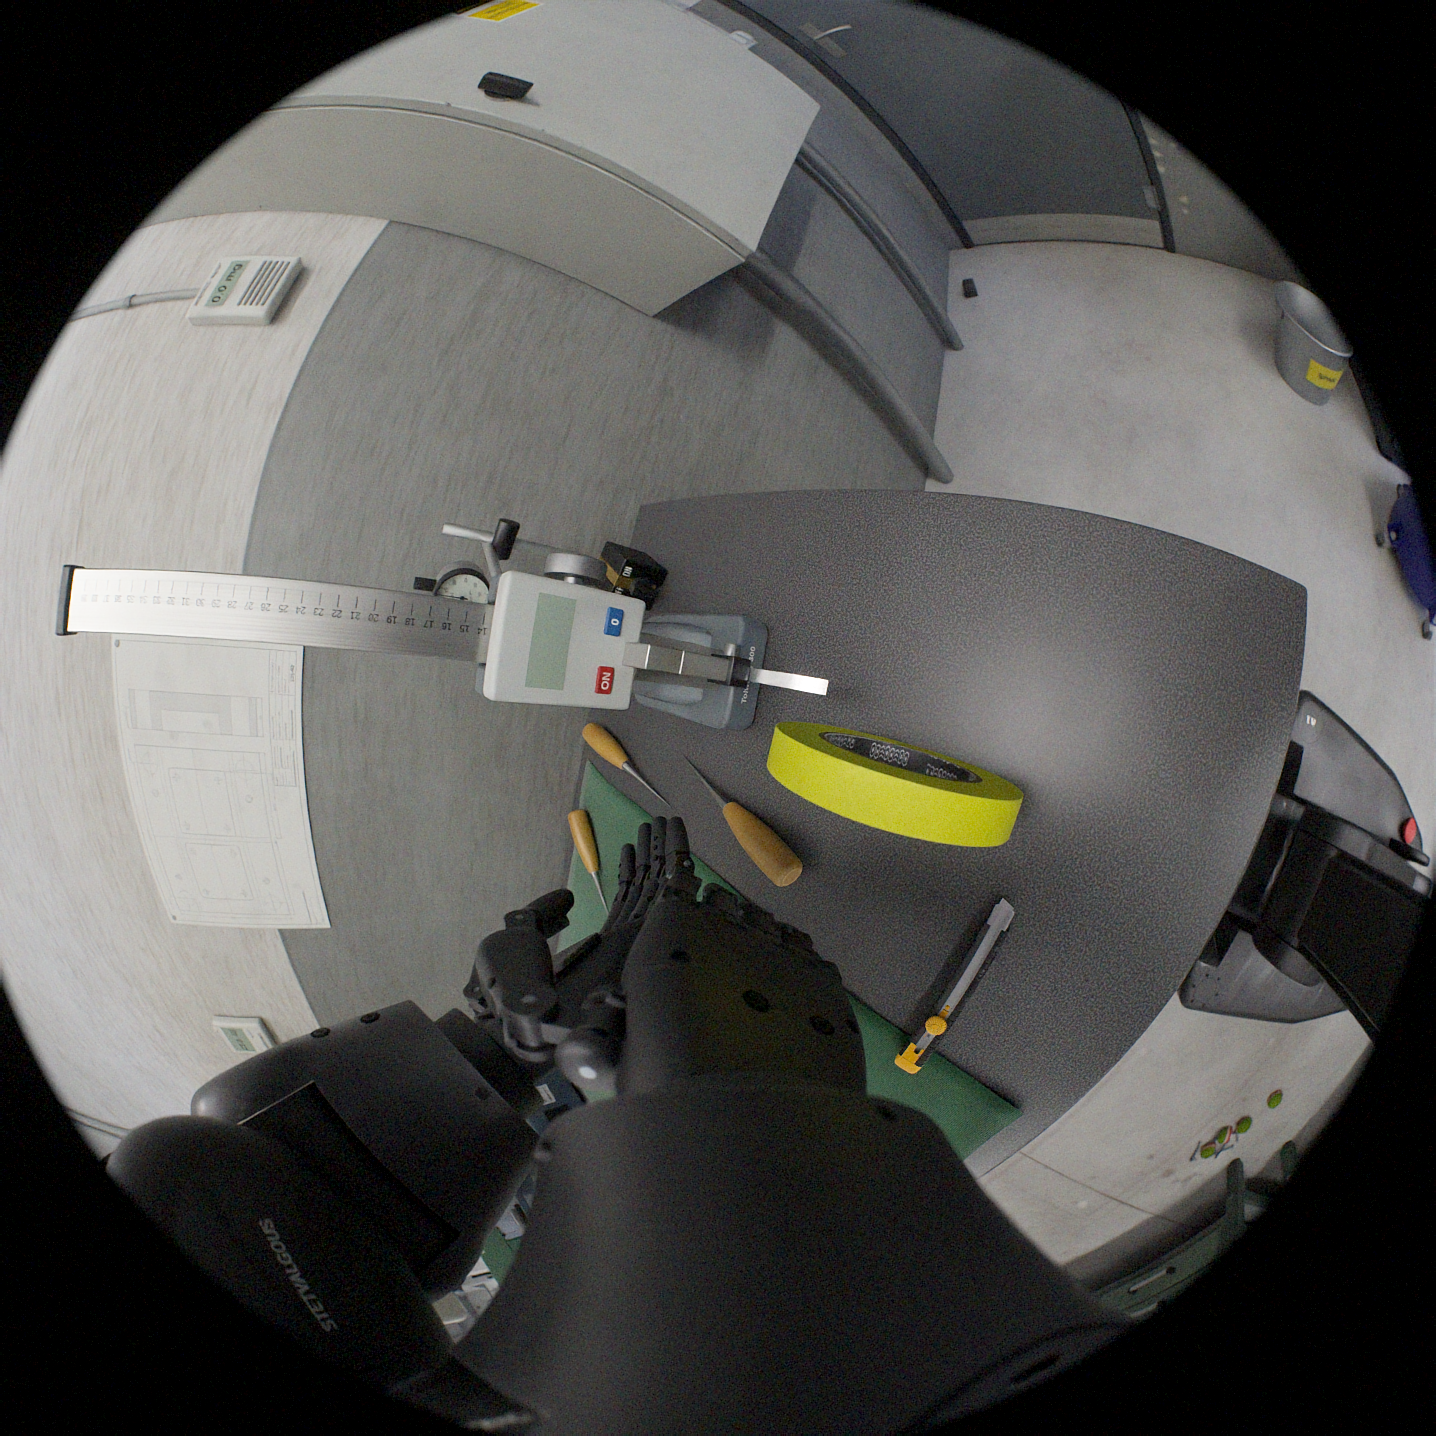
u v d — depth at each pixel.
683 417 0.542
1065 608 0.173
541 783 0.608
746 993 0.097
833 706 0.288
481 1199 0.063
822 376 0.669
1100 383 0.574
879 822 0.137
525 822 0.610
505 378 0.375
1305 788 0.165
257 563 0.273
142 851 0.199
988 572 0.207
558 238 0.268
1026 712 0.191
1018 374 0.759
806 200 0.445
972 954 0.189
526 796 0.598
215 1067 0.241
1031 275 0.596
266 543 0.273
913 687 0.244
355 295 0.205
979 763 0.210
